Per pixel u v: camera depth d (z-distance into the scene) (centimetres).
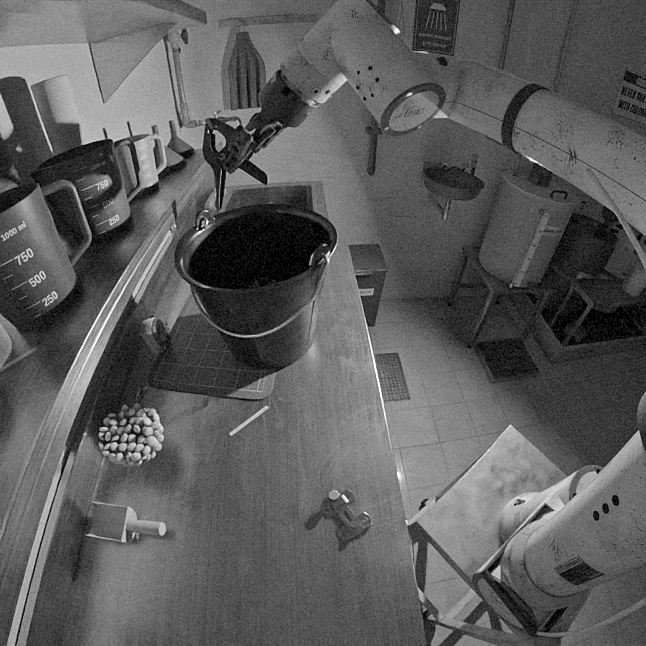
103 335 28.5
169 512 45.7
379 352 182.3
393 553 42.1
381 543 43.4
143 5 29.1
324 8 96.4
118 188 39.4
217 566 40.1
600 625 13.7
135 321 71.0
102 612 32.0
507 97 25.2
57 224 45.2
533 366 167.7
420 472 131.1
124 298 33.1
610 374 163.6
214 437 56.9
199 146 123.7
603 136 19.4
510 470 57.2
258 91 118.0
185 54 96.0
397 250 187.3
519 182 129.4
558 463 127.2
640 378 159.2
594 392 155.1
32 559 29.9
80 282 33.9
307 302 51.6
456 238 183.1
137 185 45.9
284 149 140.5
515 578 26.9
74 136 37.7
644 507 13.4
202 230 62.3
